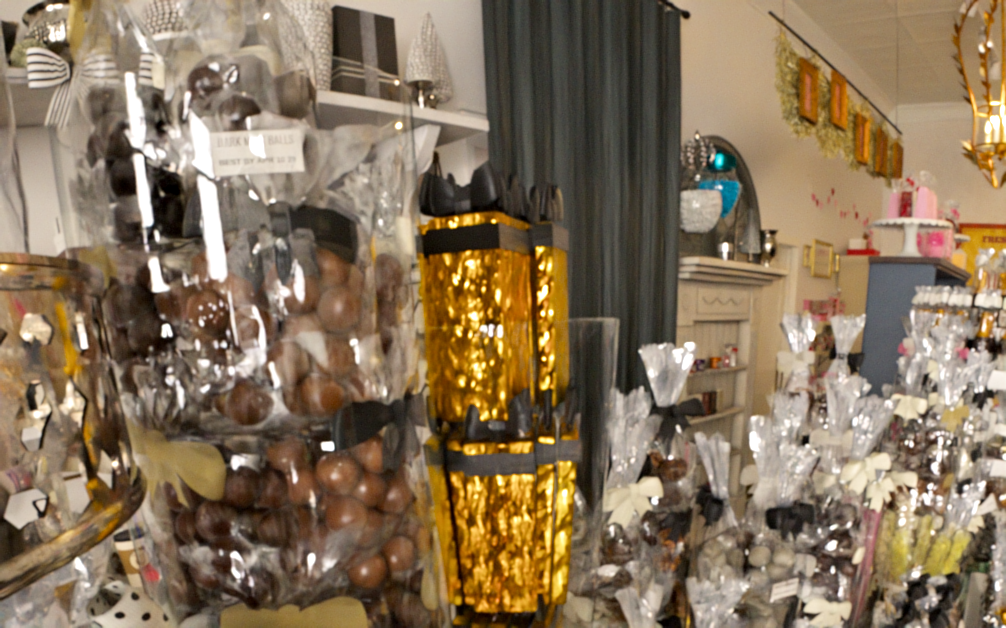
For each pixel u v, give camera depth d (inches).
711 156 117.33
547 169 91.33
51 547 4.76
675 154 110.81
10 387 4.29
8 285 4.11
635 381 126.75
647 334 122.13
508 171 85.61
